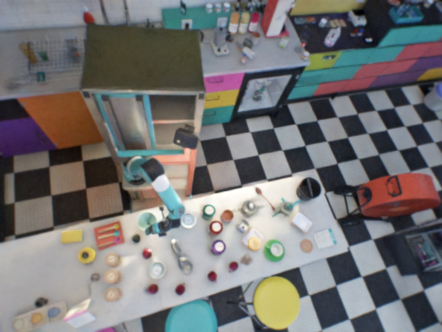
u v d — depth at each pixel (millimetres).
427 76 3666
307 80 2972
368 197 2541
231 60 2334
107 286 1533
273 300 1888
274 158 3099
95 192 2635
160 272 1596
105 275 1437
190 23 2328
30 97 1984
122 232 1641
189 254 1669
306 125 3353
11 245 1536
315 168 3135
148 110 1309
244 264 1698
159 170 1195
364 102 3658
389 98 3762
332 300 2597
